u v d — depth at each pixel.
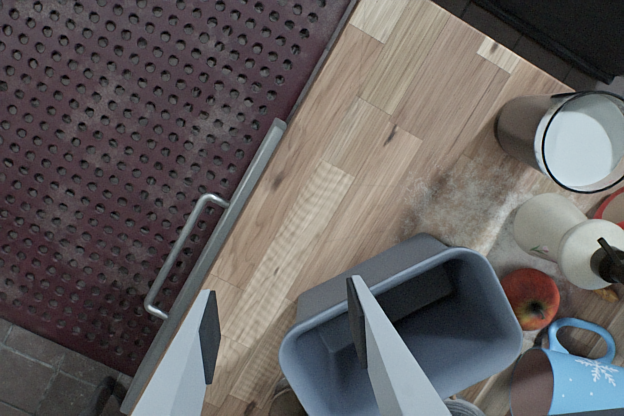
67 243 1.563
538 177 0.664
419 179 0.657
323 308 0.594
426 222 0.669
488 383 0.721
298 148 0.642
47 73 1.460
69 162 1.500
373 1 0.610
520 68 0.634
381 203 0.661
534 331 0.708
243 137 1.509
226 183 1.548
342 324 0.688
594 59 1.371
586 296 0.701
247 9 1.437
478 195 0.665
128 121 1.484
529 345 0.712
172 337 0.694
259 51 1.476
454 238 0.675
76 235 1.545
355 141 0.643
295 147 0.641
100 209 1.546
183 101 1.480
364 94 0.632
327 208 0.659
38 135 1.481
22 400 1.661
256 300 0.680
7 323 1.606
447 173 0.657
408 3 0.613
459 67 0.631
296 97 1.500
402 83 0.631
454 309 0.655
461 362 0.577
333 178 0.651
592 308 0.705
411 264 0.552
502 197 0.667
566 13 1.143
